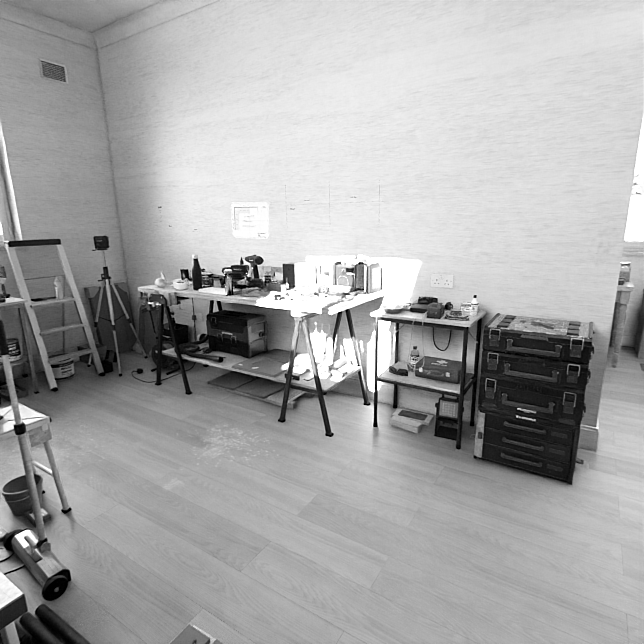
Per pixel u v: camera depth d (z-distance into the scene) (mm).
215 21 3289
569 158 2255
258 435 2727
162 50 3649
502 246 2525
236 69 3279
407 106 2648
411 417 2893
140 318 4461
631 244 4361
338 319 3117
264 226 3457
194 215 3866
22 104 3635
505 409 2261
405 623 1441
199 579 1634
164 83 3718
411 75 2596
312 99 2987
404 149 2715
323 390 2688
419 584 1594
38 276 3894
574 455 2124
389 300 2997
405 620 1452
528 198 2398
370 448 2549
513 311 2569
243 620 1462
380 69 2689
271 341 3686
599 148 2178
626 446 2522
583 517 1934
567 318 2421
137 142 4072
